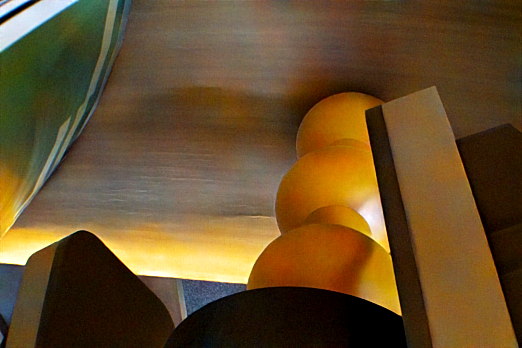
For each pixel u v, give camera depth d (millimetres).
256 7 104
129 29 107
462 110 114
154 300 78
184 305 1239
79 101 97
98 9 86
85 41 86
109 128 121
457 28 104
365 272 73
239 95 115
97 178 128
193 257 140
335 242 74
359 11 103
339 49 108
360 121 104
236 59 111
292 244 74
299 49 109
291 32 107
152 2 104
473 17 102
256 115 117
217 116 118
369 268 74
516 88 110
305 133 107
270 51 109
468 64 108
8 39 61
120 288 71
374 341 54
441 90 112
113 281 70
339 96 106
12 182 81
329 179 88
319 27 106
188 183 128
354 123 104
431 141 51
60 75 82
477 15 102
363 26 105
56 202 133
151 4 104
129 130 121
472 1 100
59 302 59
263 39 108
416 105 54
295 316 54
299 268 73
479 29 104
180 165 125
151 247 139
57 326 58
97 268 68
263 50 109
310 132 106
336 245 73
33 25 66
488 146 54
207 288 1337
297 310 55
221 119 118
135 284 74
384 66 110
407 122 53
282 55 110
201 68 112
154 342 75
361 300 57
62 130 96
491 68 108
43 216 135
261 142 121
